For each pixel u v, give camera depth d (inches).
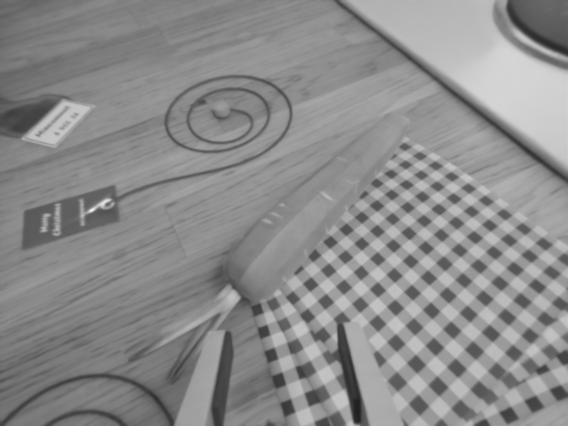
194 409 4.23
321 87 12.40
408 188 9.76
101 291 8.83
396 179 9.97
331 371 7.45
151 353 7.94
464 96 11.41
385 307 8.06
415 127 11.07
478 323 7.74
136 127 11.95
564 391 6.99
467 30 13.01
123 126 12.01
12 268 9.36
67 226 9.90
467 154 10.36
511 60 11.94
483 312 7.86
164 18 15.55
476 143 10.56
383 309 8.04
